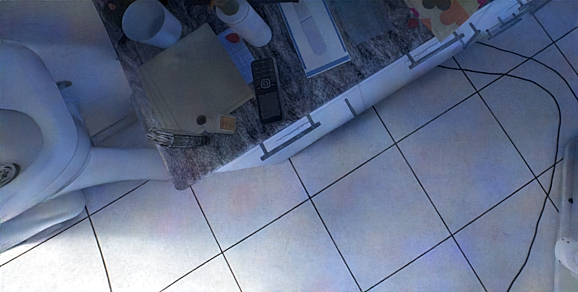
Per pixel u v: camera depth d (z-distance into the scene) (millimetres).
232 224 1464
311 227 1450
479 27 1143
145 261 1444
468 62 1577
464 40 1234
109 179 1132
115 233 1474
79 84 1128
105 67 1123
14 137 915
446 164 1484
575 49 1571
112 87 1245
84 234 1479
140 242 1461
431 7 721
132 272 1438
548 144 1485
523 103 1528
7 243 1337
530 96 1533
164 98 698
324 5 733
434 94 1552
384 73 908
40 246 1481
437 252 1410
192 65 709
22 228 1314
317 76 701
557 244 1190
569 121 1503
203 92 696
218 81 700
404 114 1537
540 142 1489
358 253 1421
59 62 998
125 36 724
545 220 1419
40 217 1351
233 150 675
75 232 1483
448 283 1382
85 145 848
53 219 1395
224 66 706
